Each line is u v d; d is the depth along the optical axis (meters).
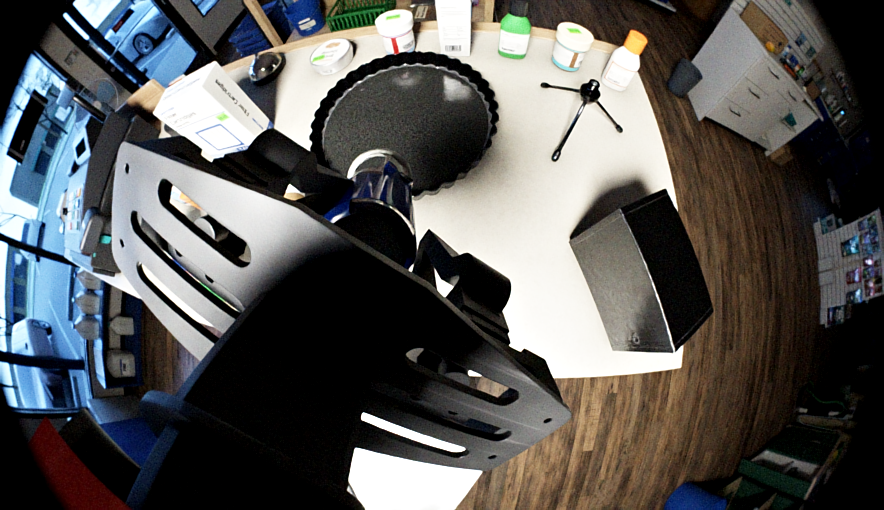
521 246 0.342
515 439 0.073
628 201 0.342
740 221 1.154
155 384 1.242
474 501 1.021
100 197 0.320
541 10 1.592
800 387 0.748
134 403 1.122
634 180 0.347
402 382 0.061
